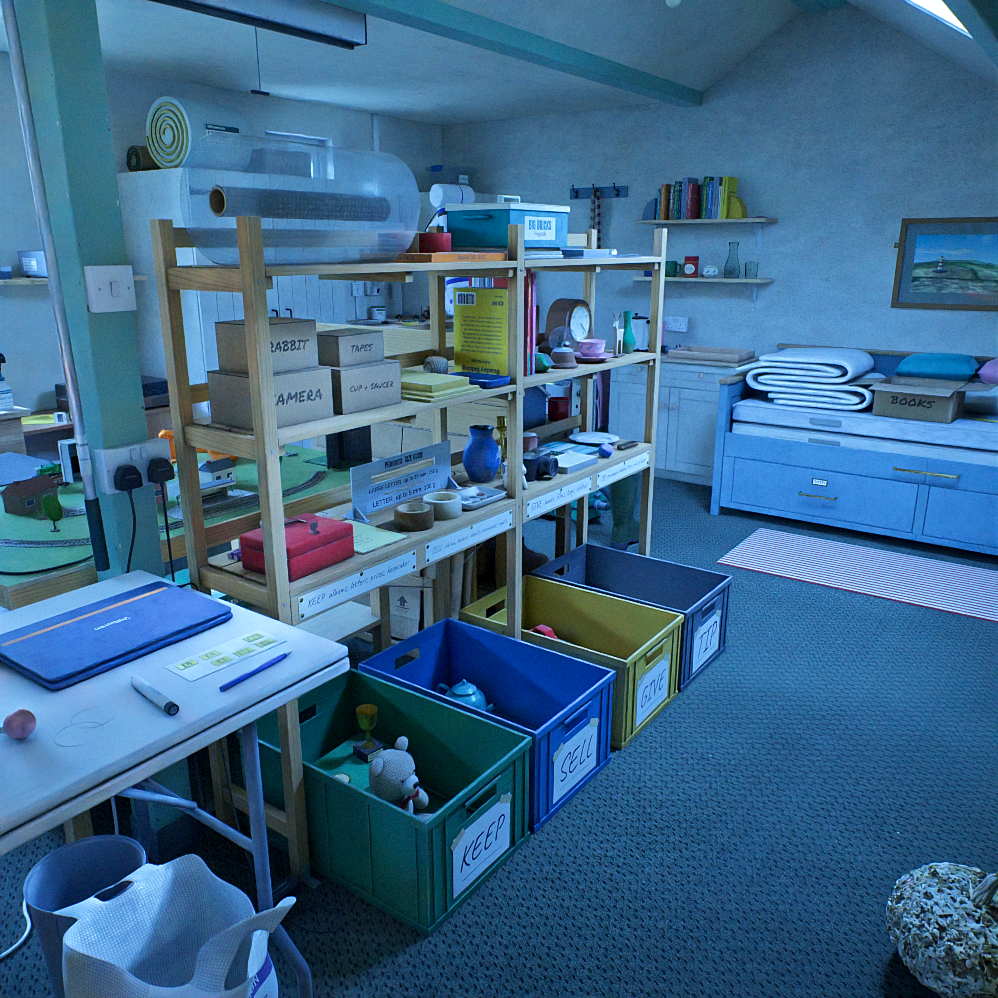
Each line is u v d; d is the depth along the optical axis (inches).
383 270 71.49
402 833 68.92
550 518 176.99
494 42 134.50
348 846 73.71
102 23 129.63
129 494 67.24
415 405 78.63
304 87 182.48
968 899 63.81
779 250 194.02
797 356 169.21
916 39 165.19
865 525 161.32
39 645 54.22
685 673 108.04
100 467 66.39
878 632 124.71
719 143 196.33
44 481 88.39
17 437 137.65
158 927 58.23
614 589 128.09
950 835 81.87
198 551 73.90
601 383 213.90
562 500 102.09
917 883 65.73
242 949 61.14
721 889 75.07
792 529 169.86
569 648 96.60
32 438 161.25
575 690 94.01
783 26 182.49
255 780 56.84
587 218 220.28
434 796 87.31
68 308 65.36
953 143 169.63
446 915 71.50
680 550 158.32
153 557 72.30
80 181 62.14
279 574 67.84
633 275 216.45
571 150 218.50
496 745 80.86
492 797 74.80
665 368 197.78
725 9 163.69
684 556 155.27
